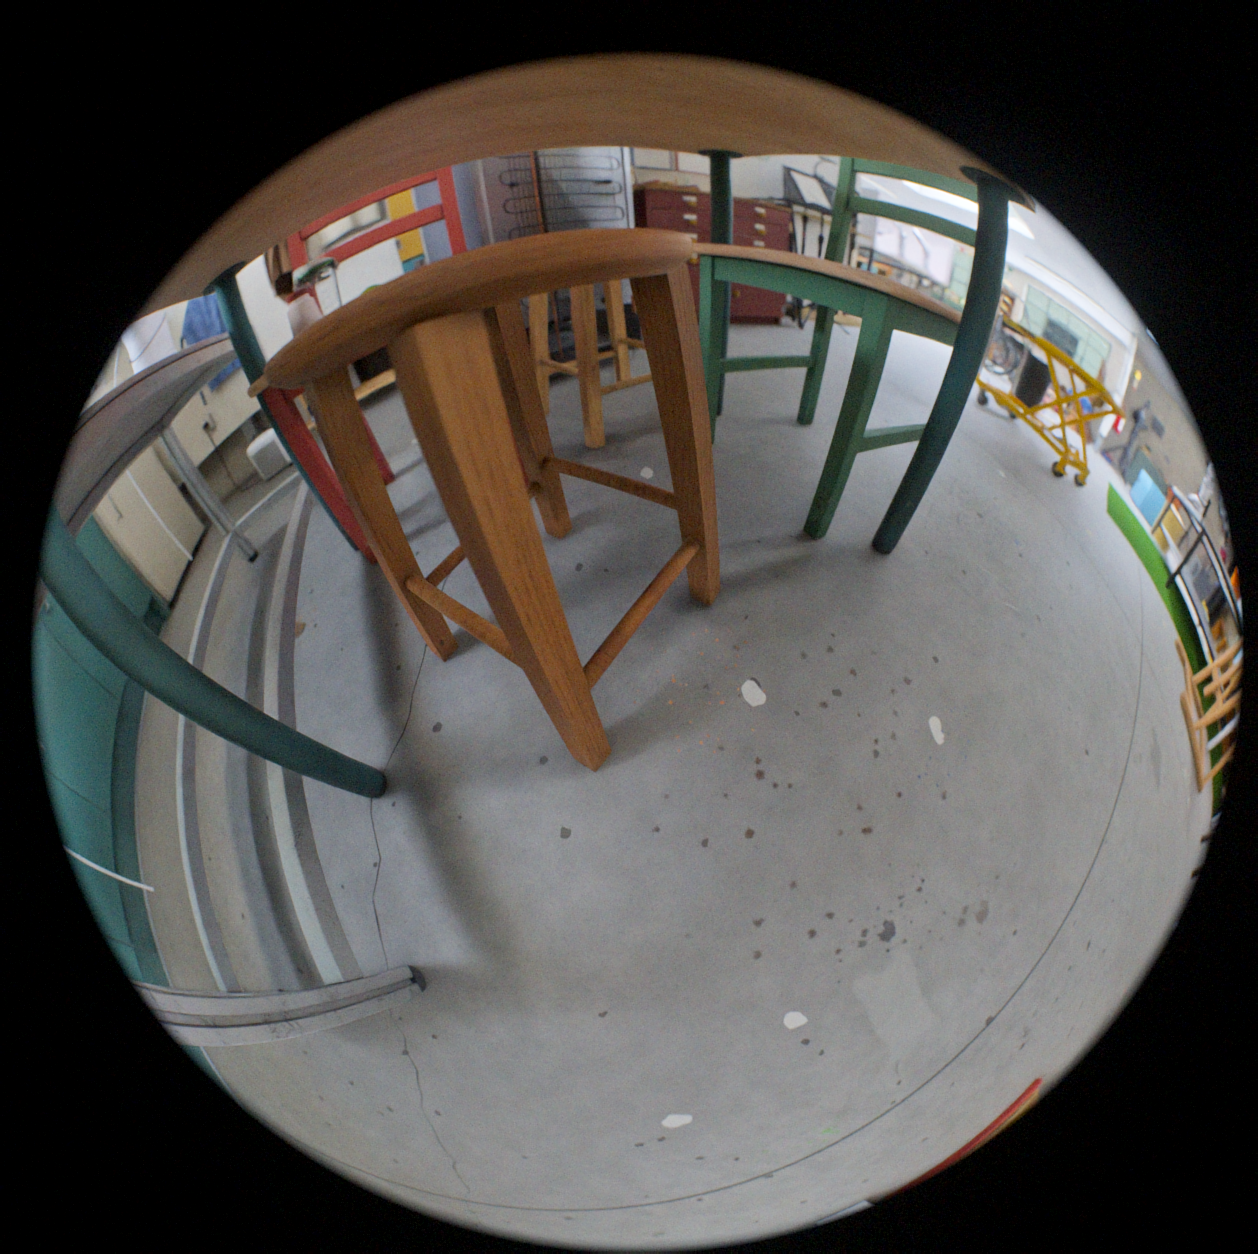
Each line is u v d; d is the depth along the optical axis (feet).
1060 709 1.285
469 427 0.439
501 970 1.006
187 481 1.306
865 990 0.855
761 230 3.037
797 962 0.974
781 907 1.095
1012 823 1.065
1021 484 2.482
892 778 1.285
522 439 1.388
